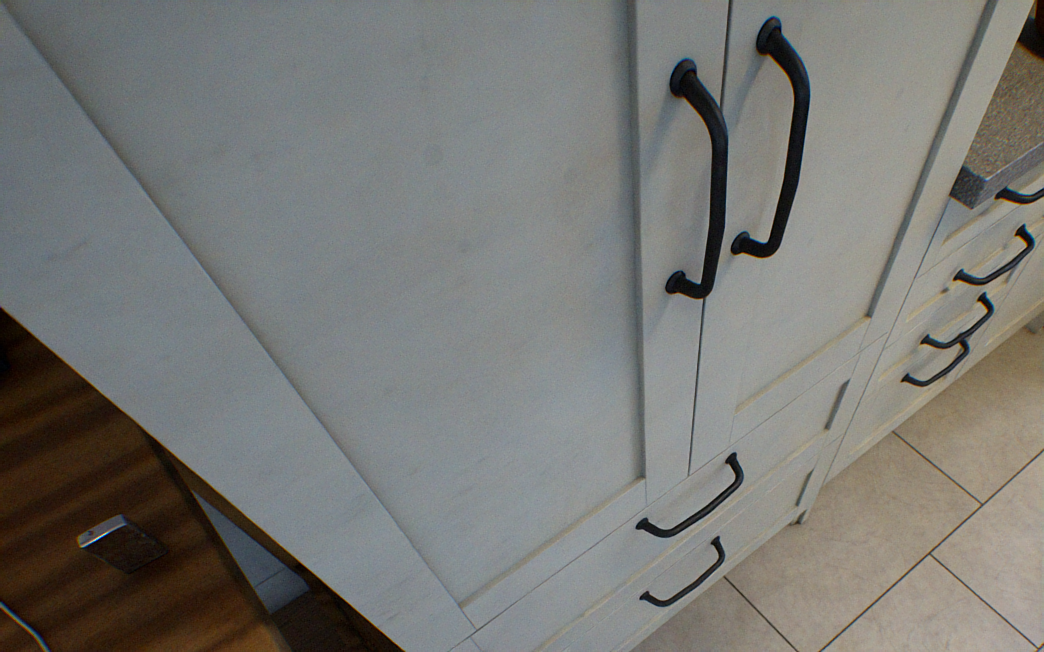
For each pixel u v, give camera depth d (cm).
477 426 52.6
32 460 63.3
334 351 39.1
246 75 27.1
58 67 23.4
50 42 22.9
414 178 34.8
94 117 25.0
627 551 94.1
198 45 25.5
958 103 65.0
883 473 164.0
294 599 148.4
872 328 93.5
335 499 46.7
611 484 75.6
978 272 110.4
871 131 59.9
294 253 33.5
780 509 134.6
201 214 29.6
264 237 32.0
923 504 160.2
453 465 54.1
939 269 97.0
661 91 40.4
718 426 82.0
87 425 65.2
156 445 66.0
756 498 115.0
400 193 34.9
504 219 40.4
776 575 151.6
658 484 82.5
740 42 41.7
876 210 71.2
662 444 75.2
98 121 25.1
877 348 101.1
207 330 32.5
